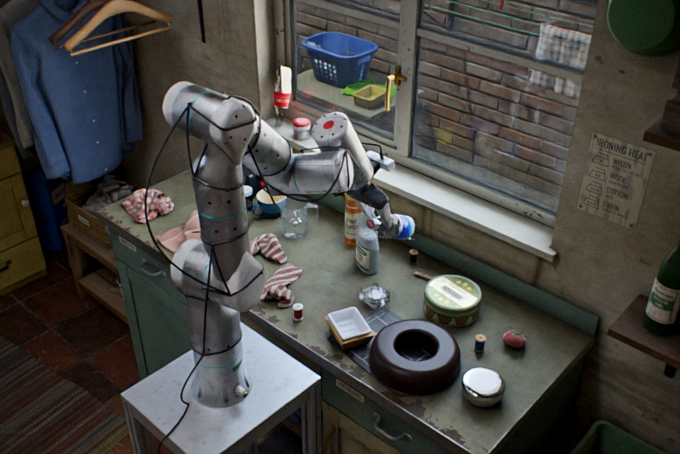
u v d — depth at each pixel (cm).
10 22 269.2
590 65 176.8
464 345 202.6
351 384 194.0
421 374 184.5
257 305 215.9
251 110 145.5
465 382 184.0
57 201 380.6
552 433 216.3
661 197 178.4
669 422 204.0
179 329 259.0
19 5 269.3
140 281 262.9
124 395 189.0
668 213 178.9
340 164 174.5
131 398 188.2
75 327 343.7
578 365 209.5
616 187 185.3
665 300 173.6
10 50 272.7
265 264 232.9
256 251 235.8
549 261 209.1
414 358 197.7
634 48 161.0
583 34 314.1
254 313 212.9
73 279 374.2
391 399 185.6
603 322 205.1
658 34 156.3
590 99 180.4
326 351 200.0
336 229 250.0
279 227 250.6
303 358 209.6
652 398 204.5
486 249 223.2
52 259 388.8
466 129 411.5
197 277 166.2
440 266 233.0
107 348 332.2
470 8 378.9
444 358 188.9
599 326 206.6
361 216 235.2
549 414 205.4
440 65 406.4
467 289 212.5
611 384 212.2
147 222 147.0
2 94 285.3
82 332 340.9
